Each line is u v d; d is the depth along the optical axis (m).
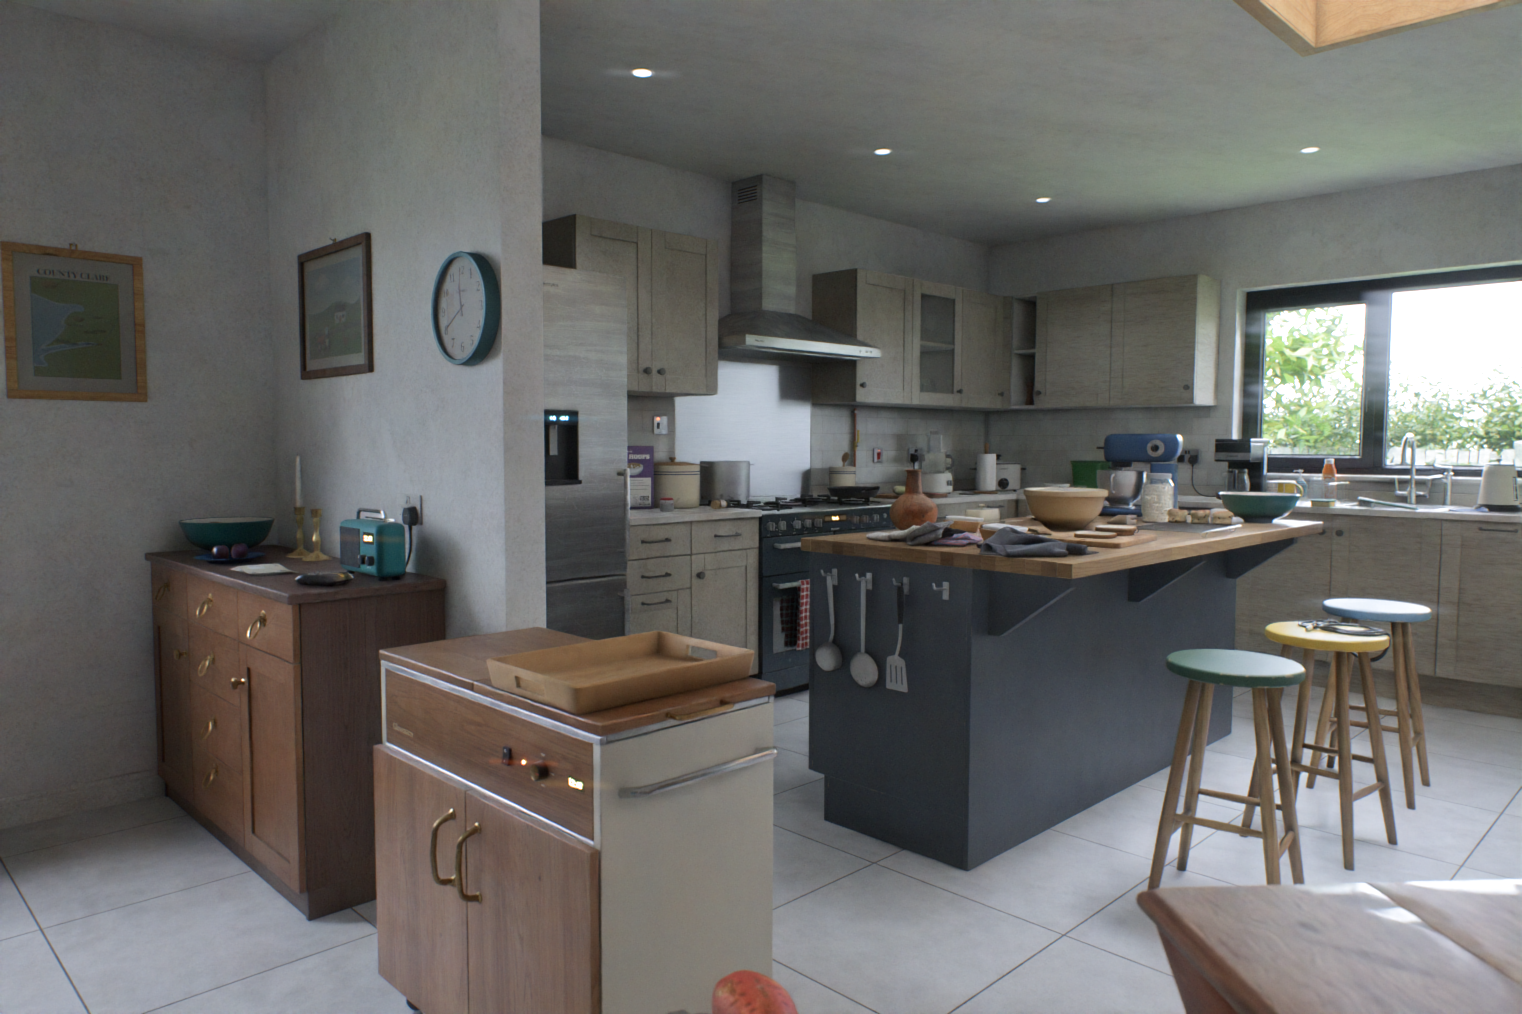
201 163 3.481
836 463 5.885
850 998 2.213
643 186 4.817
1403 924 0.851
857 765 3.145
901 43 3.401
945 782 2.910
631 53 3.495
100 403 3.305
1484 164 4.847
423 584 2.721
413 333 2.881
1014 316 6.455
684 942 1.710
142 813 3.299
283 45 3.433
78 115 3.226
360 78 3.057
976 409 6.673
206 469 3.537
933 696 2.927
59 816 3.267
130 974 2.303
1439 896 0.904
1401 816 3.305
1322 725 3.553
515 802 1.753
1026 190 5.369
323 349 3.319
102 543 3.327
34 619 3.207
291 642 2.507
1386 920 0.858
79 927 2.525
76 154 3.227
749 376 5.363
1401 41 3.372
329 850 2.588
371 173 3.030
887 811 3.067
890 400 5.693
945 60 3.550
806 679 4.877
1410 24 3.202
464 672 1.909
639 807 1.628
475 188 2.603
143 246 3.370
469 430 2.677
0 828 3.158
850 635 3.143
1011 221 6.119
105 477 3.325
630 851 1.619
